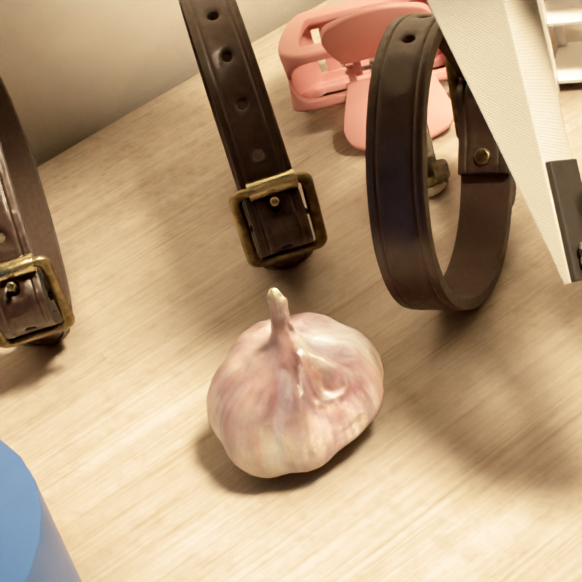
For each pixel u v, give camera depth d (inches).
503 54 16.85
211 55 22.54
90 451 22.17
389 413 21.29
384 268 20.67
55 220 27.42
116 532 20.70
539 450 20.01
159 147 28.56
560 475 19.56
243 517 20.36
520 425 20.47
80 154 29.08
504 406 20.84
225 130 22.32
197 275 25.01
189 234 26.01
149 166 28.11
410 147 20.04
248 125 22.33
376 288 23.60
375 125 20.25
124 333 24.24
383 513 19.80
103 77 29.89
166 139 28.74
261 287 24.33
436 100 26.41
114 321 24.56
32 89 29.09
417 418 21.07
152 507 20.93
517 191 24.72
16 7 28.32
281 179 22.06
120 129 29.47
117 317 24.62
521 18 17.02
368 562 19.19
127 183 27.82
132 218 26.85
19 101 29.01
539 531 18.89
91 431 22.52
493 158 23.55
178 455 21.65
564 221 16.74
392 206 20.22
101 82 29.90
